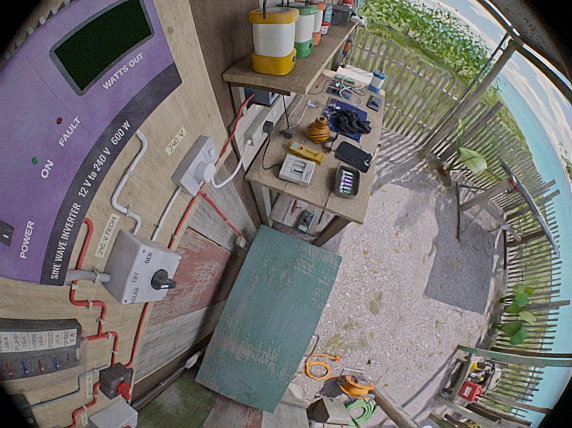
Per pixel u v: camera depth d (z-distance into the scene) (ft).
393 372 4.057
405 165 6.329
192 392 2.191
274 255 3.108
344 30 1.684
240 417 2.035
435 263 5.173
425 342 4.325
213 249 2.552
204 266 2.429
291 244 3.173
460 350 4.054
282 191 2.570
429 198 5.920
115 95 0.346
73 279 0.460
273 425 2.055
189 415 1.582
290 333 2.720
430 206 5.831
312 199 2.521
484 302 4.606
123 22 0.185
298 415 2.540
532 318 2.033
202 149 1.205
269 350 2.616
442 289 4.884
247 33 1.098
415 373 3.968
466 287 4.866
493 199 6.068
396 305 4.770
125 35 0.229
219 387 2.326
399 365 4.127
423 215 5.704
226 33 0.911
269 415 2.340
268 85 1.161
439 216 5.724
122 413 0.602
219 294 3.595
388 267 5.132
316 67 1.198
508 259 5.186
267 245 3.155
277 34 0.809
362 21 2.391
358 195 2.566
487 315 4.397
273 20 0.699
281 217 4.355
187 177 1.174
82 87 0.214
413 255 5.255
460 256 5.252
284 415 2.450
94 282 0.594
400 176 6.148
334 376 4.058
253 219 4.145
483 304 4.568
